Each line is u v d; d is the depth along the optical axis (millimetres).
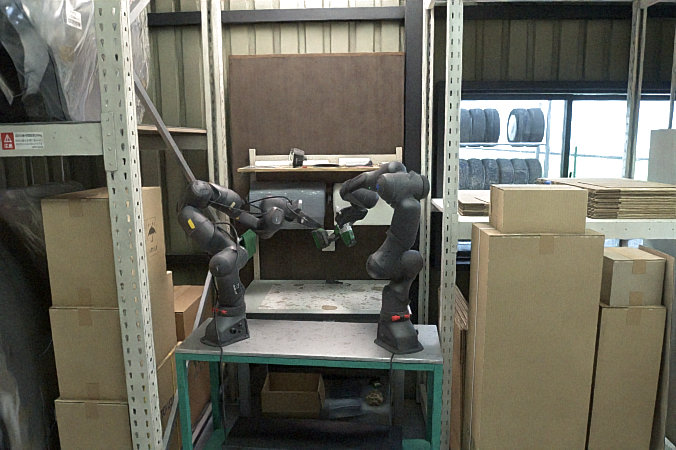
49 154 1728
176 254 3210
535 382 1882
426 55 2765
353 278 3070
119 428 1939
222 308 2138
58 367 1924
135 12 1823
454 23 1951
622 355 1870
